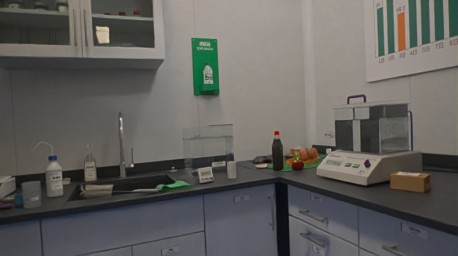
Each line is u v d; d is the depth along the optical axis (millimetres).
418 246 874
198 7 2074
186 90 2051
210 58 2106
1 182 1379
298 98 2419
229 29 2170
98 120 1833
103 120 1845
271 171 1691
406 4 1615
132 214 1277
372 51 1848
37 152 1705
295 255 1500
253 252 1514
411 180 1071
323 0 2254
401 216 875
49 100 1725
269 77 2309
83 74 1795
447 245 795
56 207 1155
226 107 2171
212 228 1424
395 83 1723
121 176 1800
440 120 1493
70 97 1769
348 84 2070
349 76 2056
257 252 1524
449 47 1421
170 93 2008
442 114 1482
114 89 1867
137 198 1242
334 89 2203
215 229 1430
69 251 1182
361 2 1918
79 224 1195
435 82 1506
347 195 1082
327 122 2296
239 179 1516
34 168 1701
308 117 2459
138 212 1287
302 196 1417
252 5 2240
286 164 1851
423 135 1582
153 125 1967
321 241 1301
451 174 1303
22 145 1675
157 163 1964
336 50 2159
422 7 1533
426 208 874
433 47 1493
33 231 1131
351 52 2026
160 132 1986
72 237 1186
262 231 1533
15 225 1107
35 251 1134
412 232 889
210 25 2112
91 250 1214
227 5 2160
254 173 1662
